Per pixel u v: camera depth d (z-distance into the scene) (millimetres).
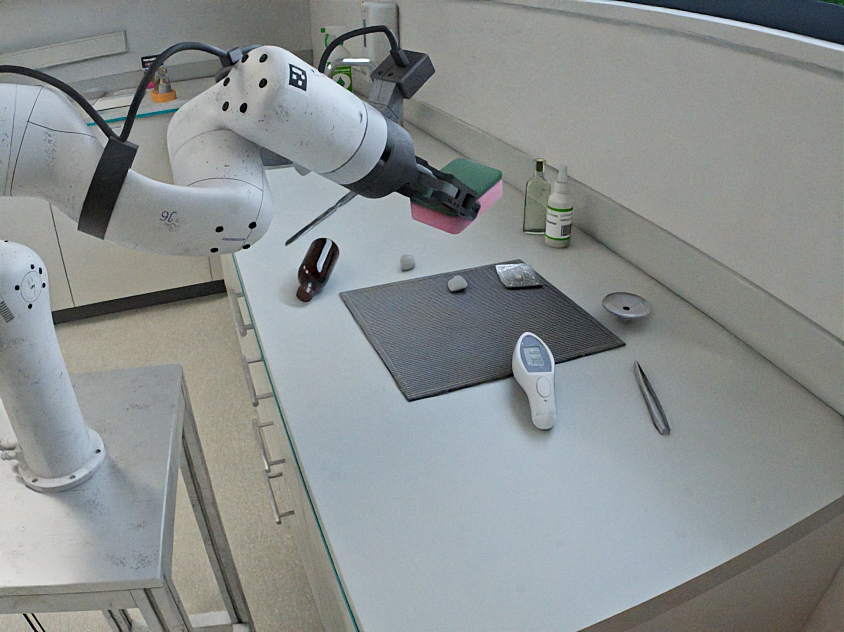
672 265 942
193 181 475
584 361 795
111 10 2582
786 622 705
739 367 775
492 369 775
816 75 636
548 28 1144
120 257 2579
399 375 766
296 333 857
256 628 1423
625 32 945
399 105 580
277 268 1031
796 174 703
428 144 1676
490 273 1000
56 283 2517
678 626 545
